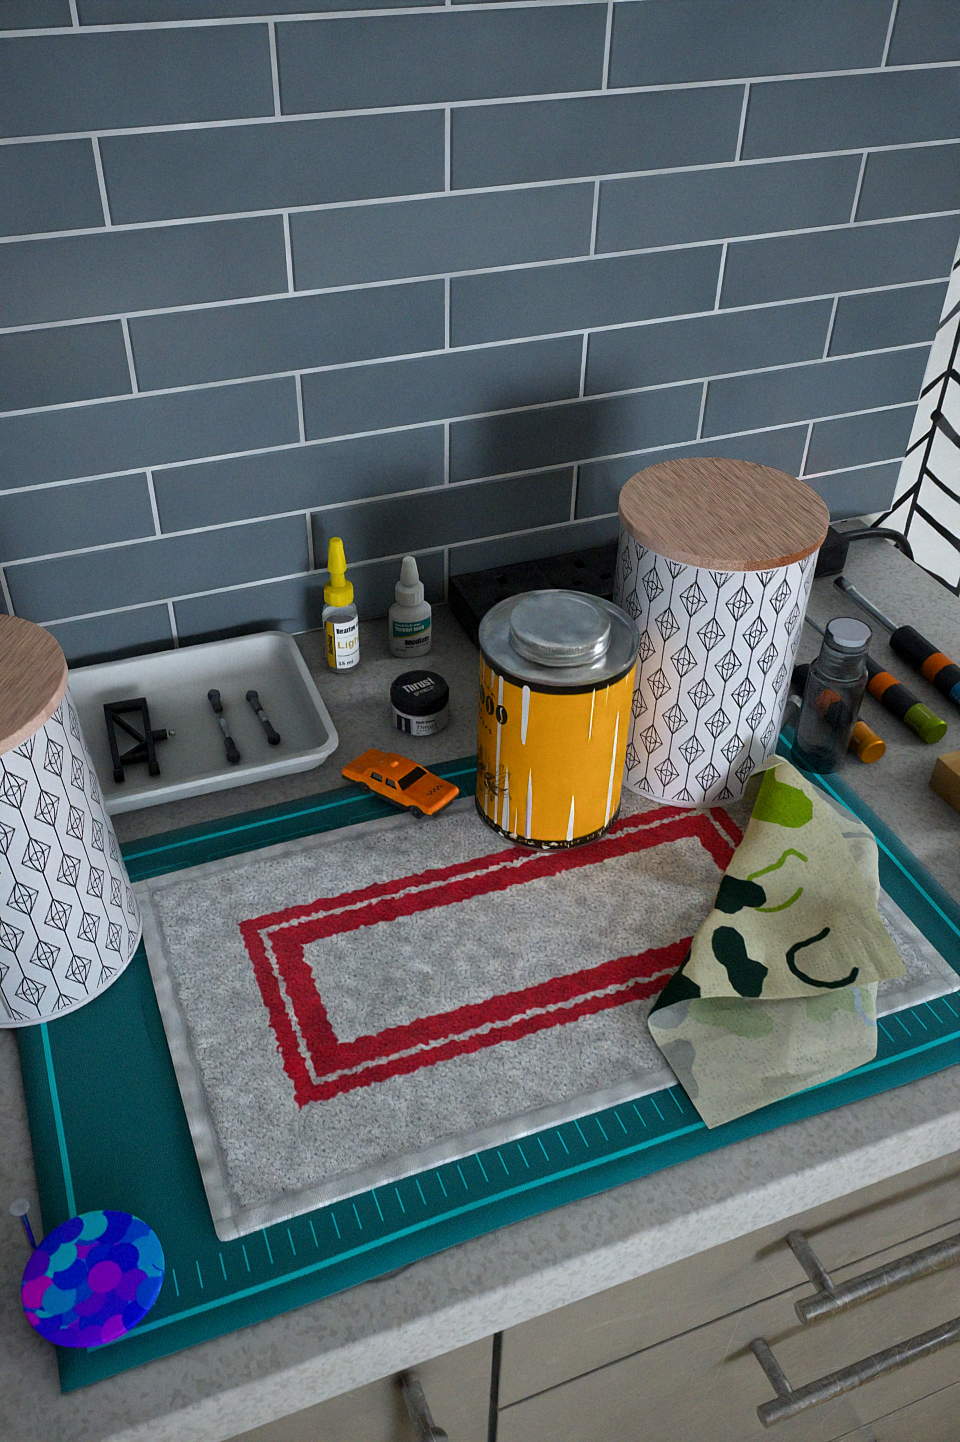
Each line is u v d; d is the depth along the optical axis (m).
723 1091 0.601
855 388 0.958
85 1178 0.565
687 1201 0.563
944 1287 0.816
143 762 0.787
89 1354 0.505
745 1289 0.690
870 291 0.911
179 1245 0.541
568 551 0.949
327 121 0.701
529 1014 0.635
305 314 0.762
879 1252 0.737
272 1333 0.515
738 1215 0.574
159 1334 0.512
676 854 0.725
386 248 0.757
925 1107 0.603
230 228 0.716
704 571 0.654
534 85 0.732
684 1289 0.658
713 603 0.665
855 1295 0.638
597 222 0.799
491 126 0.736
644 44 0.741
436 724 0.812
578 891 0.702
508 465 0.882
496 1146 0.581
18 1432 0.484
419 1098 0.596
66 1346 0.503
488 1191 0.563
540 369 0.846
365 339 0.786
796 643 0.713
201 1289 0.526
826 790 0.776
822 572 0.963
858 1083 0.610
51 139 0.656
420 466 0.856
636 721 0.736
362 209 0.737
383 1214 0.553
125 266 0.707
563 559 0.930
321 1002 0.639
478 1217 0.553
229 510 0.822
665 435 0.918
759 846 0.705
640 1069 0.610
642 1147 0.581
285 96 0.685
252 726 0.817
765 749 0.749
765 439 0.955
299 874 0.709
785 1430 0.872
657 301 0.848
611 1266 0.556
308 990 0.645
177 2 0.640
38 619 0.817
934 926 0.690
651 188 0.798
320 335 0.774
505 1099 0.596
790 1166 0.578
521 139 0.748
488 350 0.823
